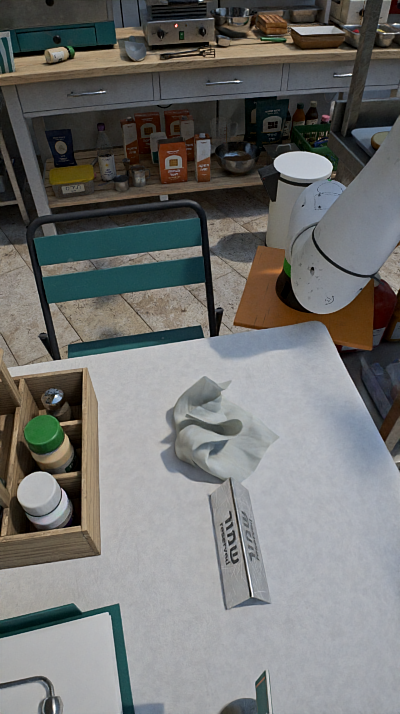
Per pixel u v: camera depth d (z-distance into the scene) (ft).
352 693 1.579
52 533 1.690
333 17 7.326
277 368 2.605
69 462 1.995
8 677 1.540
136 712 1.550
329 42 6.240
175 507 2.062
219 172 7.902
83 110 6.264
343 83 6.664
